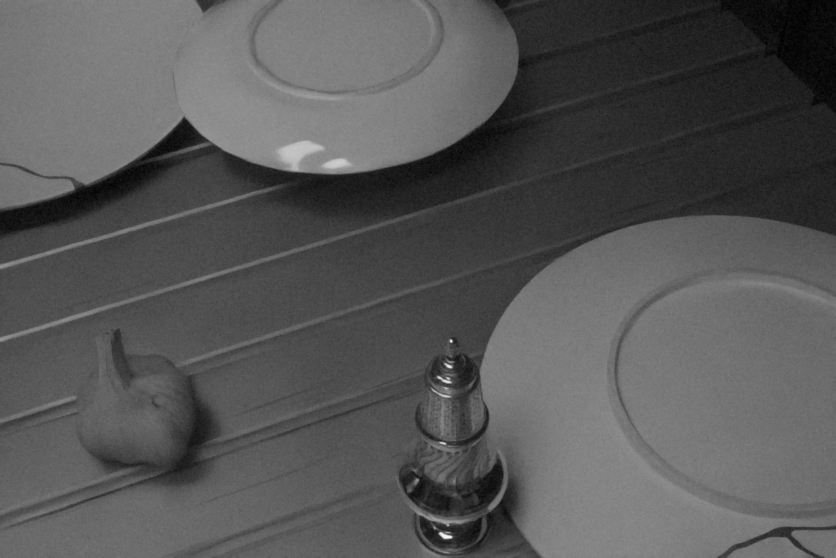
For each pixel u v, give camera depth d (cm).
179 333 65.1
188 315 65.9
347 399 61.9
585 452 57.2
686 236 67.4
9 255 69.4
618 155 74.0
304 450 59.7
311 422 62.1
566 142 74.7
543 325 63.2
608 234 68.7
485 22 74.8
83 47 80.9
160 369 58.0
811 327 61.2
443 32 73.2
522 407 59.8
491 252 68.5
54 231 70.7
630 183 72.0
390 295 66.5
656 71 79.1
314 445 59.9
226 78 71.6
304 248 69.3
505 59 73.0
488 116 70.1
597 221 69.9
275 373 63.0
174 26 80.8
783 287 63.3
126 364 56.6
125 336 65.0
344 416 61.0
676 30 82.1
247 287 67.2
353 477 58.5
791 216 69.7
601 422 58.1
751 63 79.4
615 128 75.4
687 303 62.6
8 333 65.4
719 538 53.8
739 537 53.7
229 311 66.0
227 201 72.1
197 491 58.3
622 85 78.3
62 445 60.3
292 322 65.4
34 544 56.6
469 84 70.8
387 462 59.1
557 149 74.2
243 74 71.5
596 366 60.4
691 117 75.9
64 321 66.0
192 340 64.7
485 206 71.0
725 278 63.7
